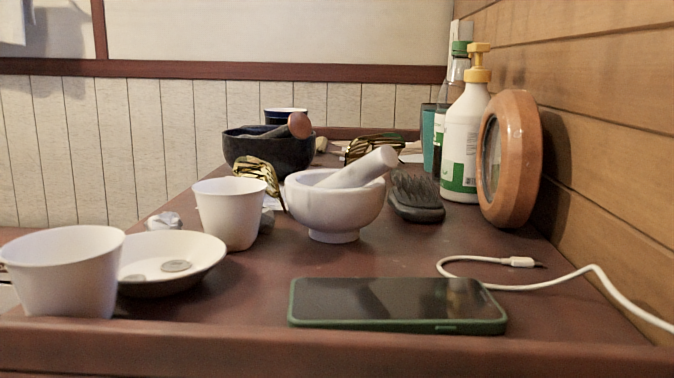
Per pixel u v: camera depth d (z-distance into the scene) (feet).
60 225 4.491
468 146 2.020
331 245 1.590
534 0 1.945
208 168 4.275
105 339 0.887
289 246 1.574
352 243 1.611
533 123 1.553
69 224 4.483
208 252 1.368
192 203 2.026
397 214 1.853
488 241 1.655
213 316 1.133
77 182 4.380
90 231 1.124
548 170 1.737
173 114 4.178
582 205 1.458
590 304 1.227
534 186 1.552
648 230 1.116
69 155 4.322
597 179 1.369
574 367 0.844
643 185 1.142
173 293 1.214
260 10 3.930
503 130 1.599
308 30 3.945
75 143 4.293
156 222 1.577
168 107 4.166
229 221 1.453
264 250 1.536
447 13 3.851
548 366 0.847
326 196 1.485
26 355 0.905
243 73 4.039
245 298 1.222
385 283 1.239
